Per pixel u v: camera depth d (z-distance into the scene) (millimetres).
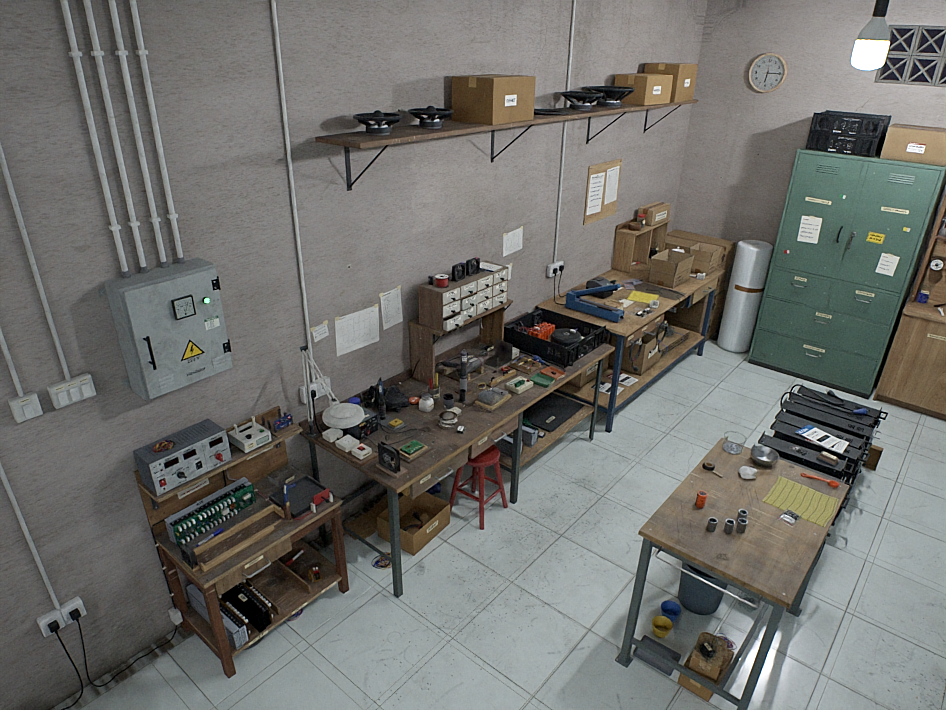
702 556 2550
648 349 5220
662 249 6017
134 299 2373
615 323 4594
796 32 5182
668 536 2653
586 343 4241
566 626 3260
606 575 3577
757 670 2556
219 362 2739
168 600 3113
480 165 3894
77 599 2708
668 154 5885
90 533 2688
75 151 2198
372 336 3639
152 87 2326
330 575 3370
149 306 2427
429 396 3583
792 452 3831
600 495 4210
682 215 6380
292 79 2753
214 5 2400
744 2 5351
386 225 3455
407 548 3701
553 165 4498
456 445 3325
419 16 3172
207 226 2669
